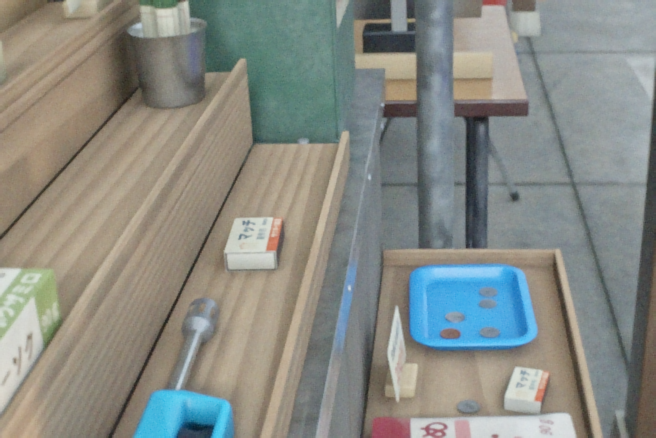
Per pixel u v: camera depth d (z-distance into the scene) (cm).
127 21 85.7
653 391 165.1
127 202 65.1
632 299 240.1
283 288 68.3
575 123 356.7
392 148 341.4
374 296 116.6
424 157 134.0
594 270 254.7
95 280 52.6
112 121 80.5
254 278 69.9
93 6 83.3
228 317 65.1
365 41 164.3
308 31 96.0
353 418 89.8
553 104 377.1
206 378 58.6
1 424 41.0
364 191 90.5
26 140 64.8
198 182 73.7
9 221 62.2
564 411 99.6
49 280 47.7
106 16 80.3
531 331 110.5
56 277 55.8
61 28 80.9
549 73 414.2
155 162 71.6
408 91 158.4
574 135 345.5
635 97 381.2
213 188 78.5
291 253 73.2
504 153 332.6
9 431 40.9
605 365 214.7
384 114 155.4
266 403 56.0
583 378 100.9
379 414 100.8
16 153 63.2
